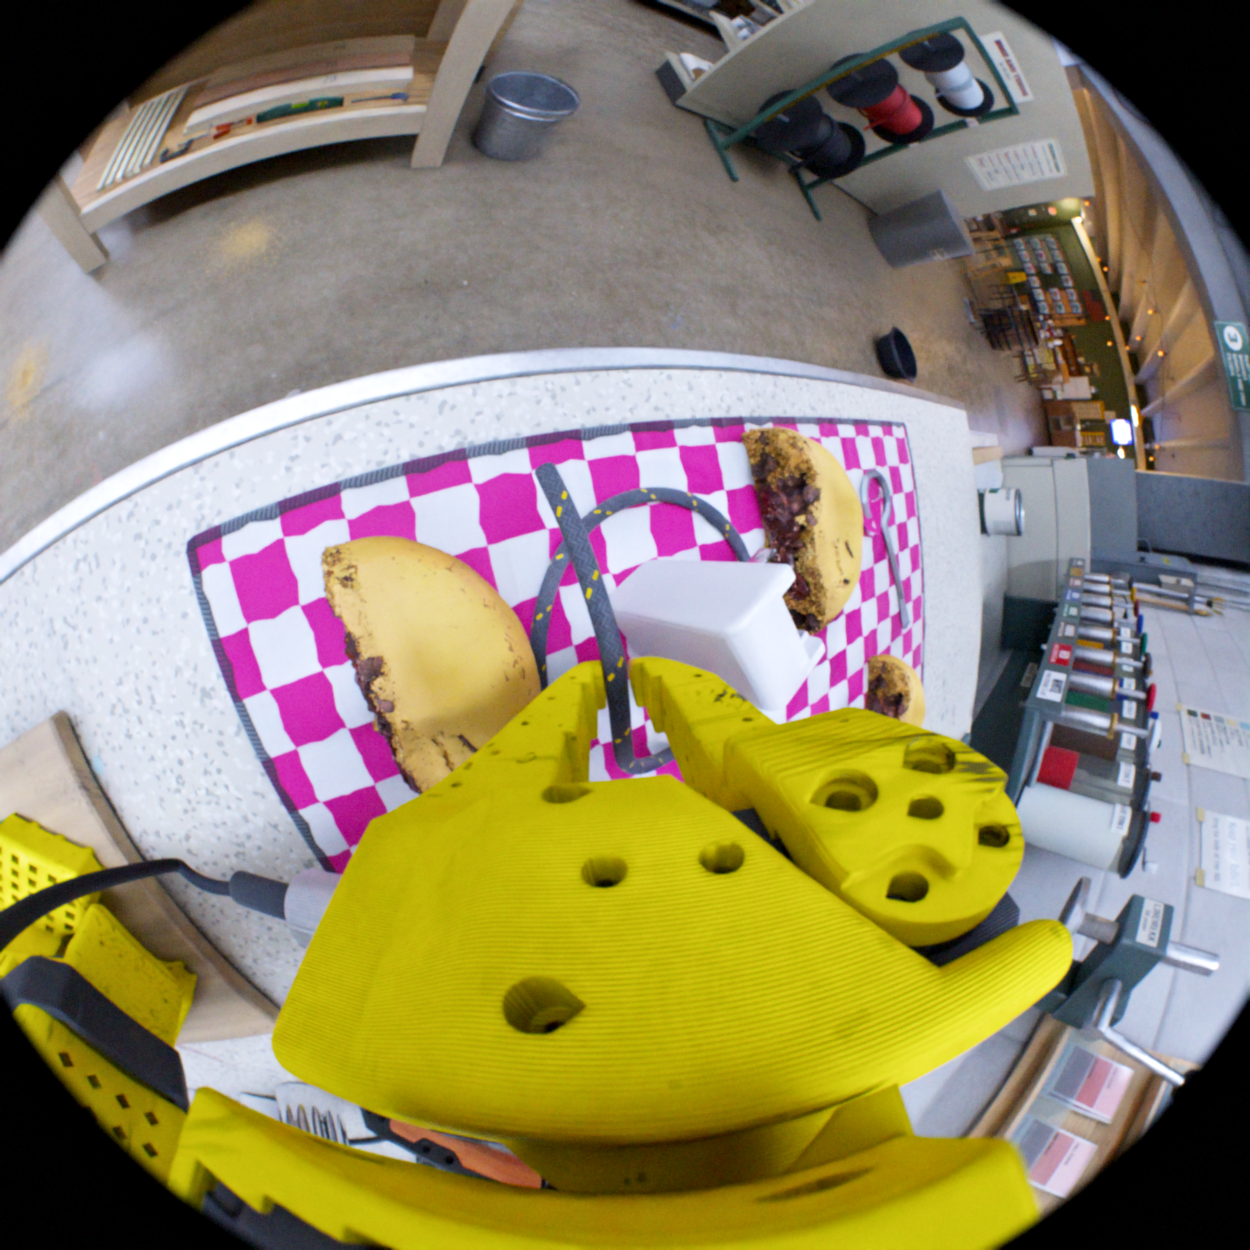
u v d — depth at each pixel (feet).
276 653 0.331
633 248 3.433
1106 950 0.499
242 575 0.304
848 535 0.565
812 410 0.658
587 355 0.451
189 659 0.280
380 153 1.927
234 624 0.304
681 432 0.525
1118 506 4.595
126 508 0.218
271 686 0.330
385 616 0.298
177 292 1.421
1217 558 2.886
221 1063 0.226
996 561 3.084
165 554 0.255
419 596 0.317
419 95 1.365
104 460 1.436
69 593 0.182
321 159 1.648
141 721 0.247
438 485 0.392
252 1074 0.257
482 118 1.977
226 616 0.299
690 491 0.542
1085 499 2.423
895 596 0.864
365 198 2.061
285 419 0.304
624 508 0.484
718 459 0.559
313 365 2.319
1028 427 15.469
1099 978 0.462
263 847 0.328
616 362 0.471
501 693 0.344
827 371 0.674
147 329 1.363
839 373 0.694
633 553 0.513
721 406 0.557
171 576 0.262
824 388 0.672
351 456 0.347
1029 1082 0.421
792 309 4.660
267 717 0.329
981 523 2.429
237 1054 0.252
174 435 1.804
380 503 0.366
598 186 3.086
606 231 3.254
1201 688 1.449
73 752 0.174
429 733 0.333
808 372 0.646
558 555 0.450
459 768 0.202
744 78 2.459
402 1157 0.397
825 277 5.007
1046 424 22.351
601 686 0.335
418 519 0.388
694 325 3.927
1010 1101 0.400
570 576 0.477
